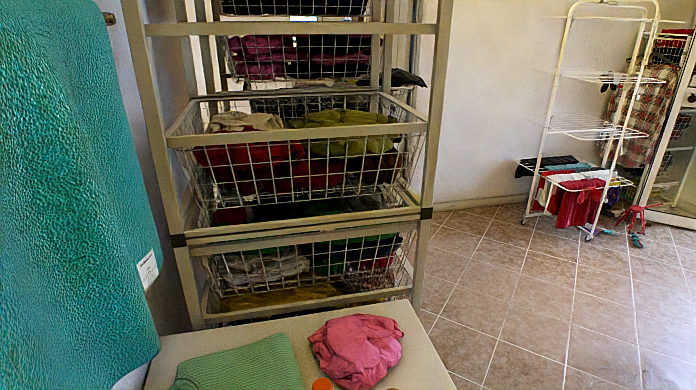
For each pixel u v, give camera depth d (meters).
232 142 0.674
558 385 1.620
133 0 0.539
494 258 2.511
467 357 1.766
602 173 2.745
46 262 0.306
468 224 2.928
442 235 2.777
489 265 2.439
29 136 0.282
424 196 0.802
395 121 0.887
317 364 0.715
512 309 2.063
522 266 2.428
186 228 0.784
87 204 0.327
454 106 2.773
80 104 0.393
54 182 0.304
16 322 0.236
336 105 1.234
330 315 0.835
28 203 0.290
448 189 3.068
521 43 2.689
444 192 3.071
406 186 0.926
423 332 0.791
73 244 0.326
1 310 0.224
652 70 2.708
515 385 1.624
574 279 2.303
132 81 0.771
